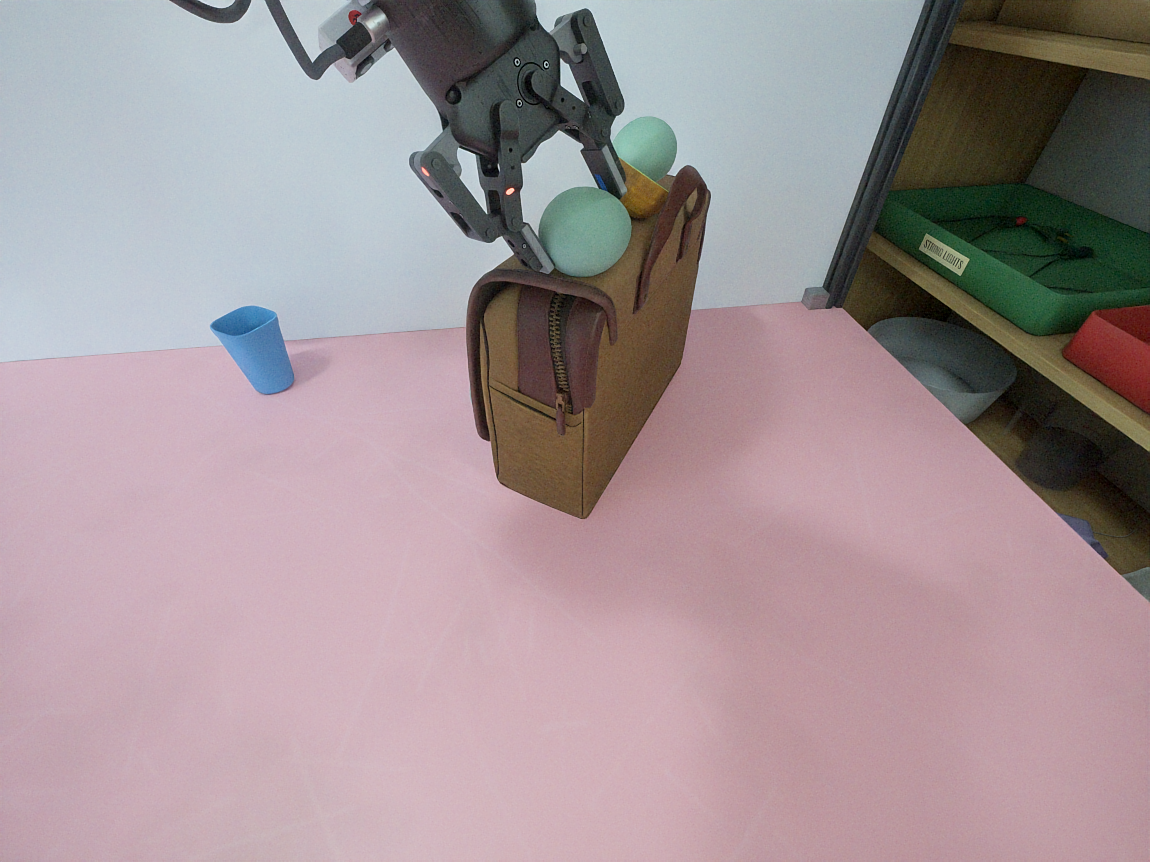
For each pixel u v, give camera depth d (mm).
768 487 561
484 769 366
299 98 574
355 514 533
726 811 349
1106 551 891
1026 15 801
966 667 419
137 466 582
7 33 505
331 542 507
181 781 361
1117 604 460
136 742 379
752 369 720
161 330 732
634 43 585
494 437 507
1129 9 676
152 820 345
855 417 645
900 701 400
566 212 327
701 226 560
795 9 586
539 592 468
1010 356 1185
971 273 855
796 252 796
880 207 733
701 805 351
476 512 535
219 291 707
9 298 673
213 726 387
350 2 295
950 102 968
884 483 565
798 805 351
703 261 783
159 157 592
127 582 475
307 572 483
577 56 308
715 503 544
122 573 482
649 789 358
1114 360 668
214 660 423
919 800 353
